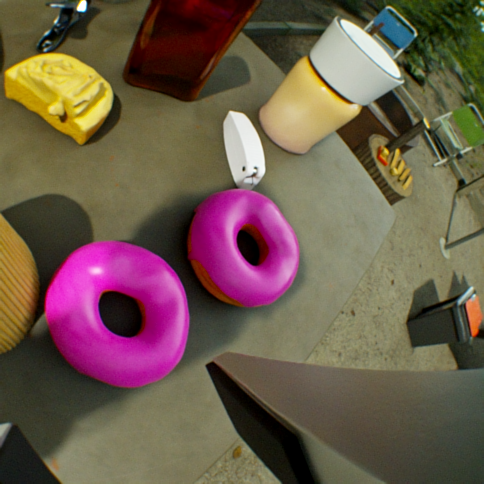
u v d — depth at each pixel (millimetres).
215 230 244
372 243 399
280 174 357
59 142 239
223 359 57
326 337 1511
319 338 302
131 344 185
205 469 199
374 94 279
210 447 210
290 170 368
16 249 146
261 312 281
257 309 280
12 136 215
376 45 283
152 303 205
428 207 2678
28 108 227
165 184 280
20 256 154
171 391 216
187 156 303
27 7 259
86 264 186
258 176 309
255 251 302
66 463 150
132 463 176
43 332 184
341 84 275
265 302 251
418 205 2560
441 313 1625
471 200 3754
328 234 361
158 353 188
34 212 210
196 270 251
